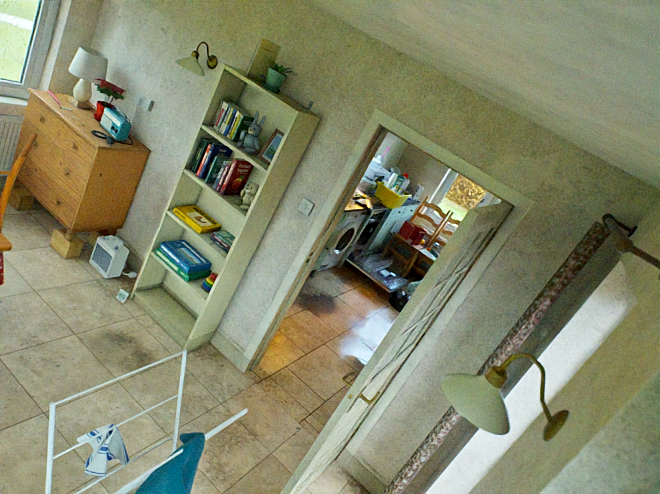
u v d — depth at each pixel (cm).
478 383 119.5
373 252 687.4
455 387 119.9
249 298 337.8
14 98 373.7
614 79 65.1
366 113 280.5
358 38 277.6
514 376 250.5
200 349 346.1
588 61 63.3
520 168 244.5
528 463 114.7
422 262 707.1
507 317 255.9
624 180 223.8
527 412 223.7
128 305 349.6
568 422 108.1
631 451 85.3
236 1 314.5
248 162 308.9
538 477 100.6
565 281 218.1
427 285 184.9
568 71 76.2
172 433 274.2
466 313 266.1
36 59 371.6
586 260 214.0
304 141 292.9
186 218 322.2
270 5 302.8
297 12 294.3
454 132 258.0
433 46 148.2
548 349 216.2
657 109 68.5
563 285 218.9
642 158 136.1
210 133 301.3
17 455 223.5
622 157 165.0
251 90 312.6
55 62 372.2
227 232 324.9
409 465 259.1
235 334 347.7
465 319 266.7
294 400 347.5
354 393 205.9
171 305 358.2
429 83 261.3
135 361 307.0
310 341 423.6
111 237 367.2
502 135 246.7
